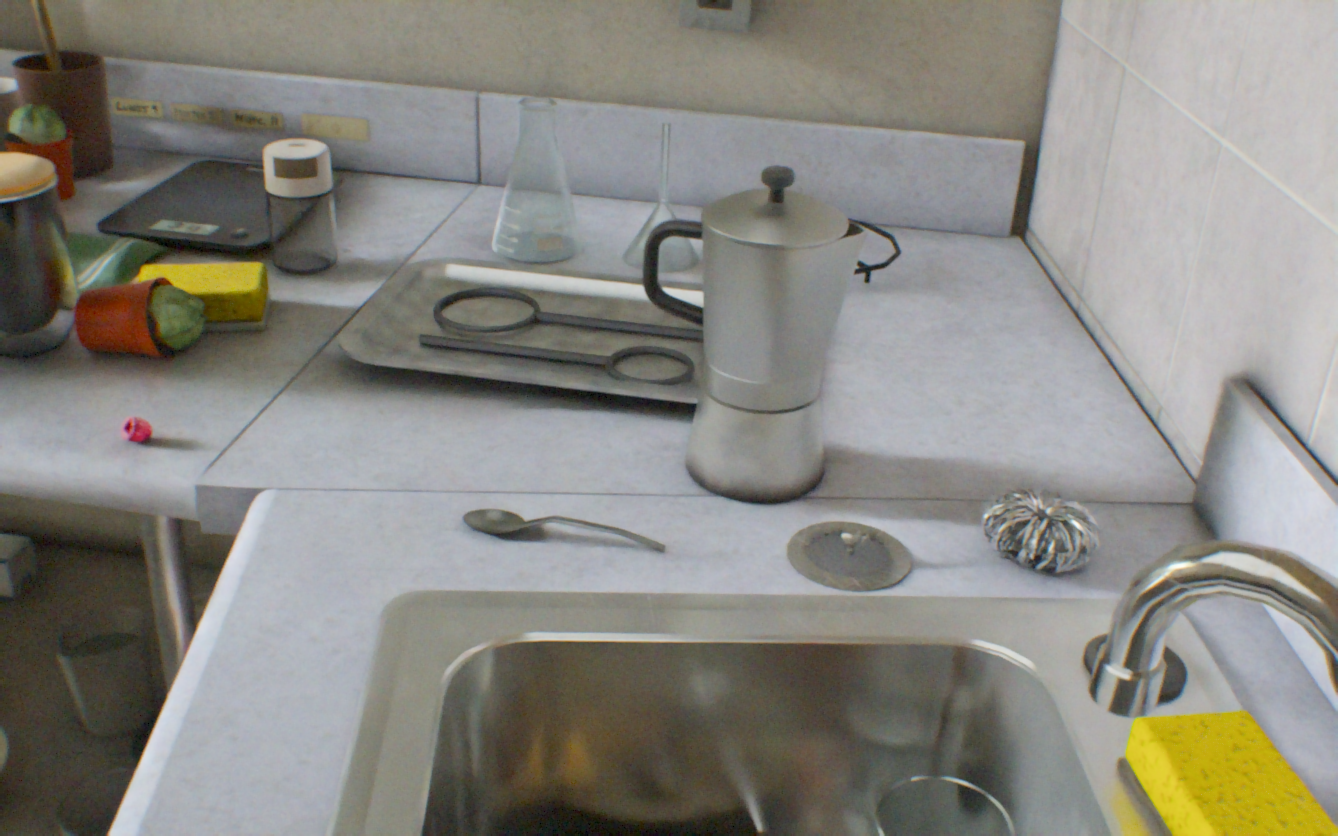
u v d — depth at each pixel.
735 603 0.846
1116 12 1.193
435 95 1.476
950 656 0.829
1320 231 0.847
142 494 0.964
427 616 0.824
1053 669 0.804
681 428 1.048
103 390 1.064
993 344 1.204
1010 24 1.355
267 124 1.525
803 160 1.436
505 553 0.892
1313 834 0.645
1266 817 0.654
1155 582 0.438
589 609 0.836
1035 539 0.877
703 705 0.837
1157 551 0.925
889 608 0.849
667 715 0.839
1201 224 1.016
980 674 0.828
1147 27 1.124
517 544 0.902
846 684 0.835
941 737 0.852
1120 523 0.955
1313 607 0.408
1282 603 0.413
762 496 0.954
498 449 1.009
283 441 1.007
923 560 0.905
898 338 1.207
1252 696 0.795
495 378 1.073
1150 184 1.112
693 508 0.949
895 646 0.825
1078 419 1.087
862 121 1.424
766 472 0.948
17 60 1.459
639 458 1.006
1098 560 0.913
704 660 0.824
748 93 1.433
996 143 1.392
